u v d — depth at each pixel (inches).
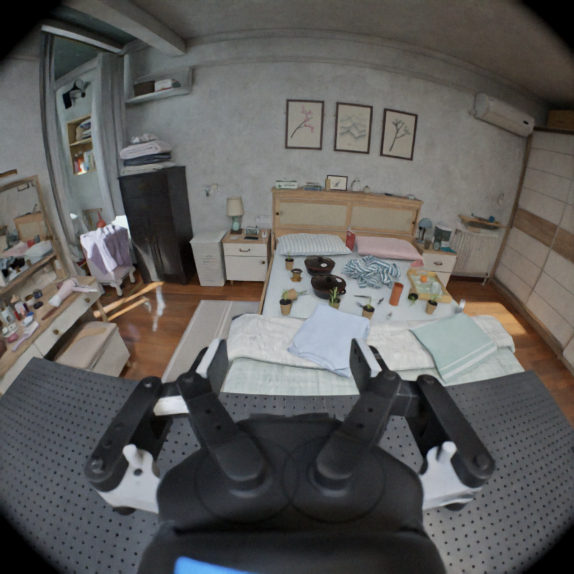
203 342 77.43
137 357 69.44
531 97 62.86
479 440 2.46
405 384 4.16
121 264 93.65
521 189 87.46
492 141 79.72
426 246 99.49
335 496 2.11
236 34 63.90
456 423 2.86
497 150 81.47
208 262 109.68
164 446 18.14
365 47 66.11
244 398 23.67
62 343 56.27
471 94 70.17
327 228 100.50
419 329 45.79
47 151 45.41
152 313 89.36
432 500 2.08
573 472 11.04
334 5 44.61
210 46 66.78
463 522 11.64
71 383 21.86
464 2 27.44
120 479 2.14
